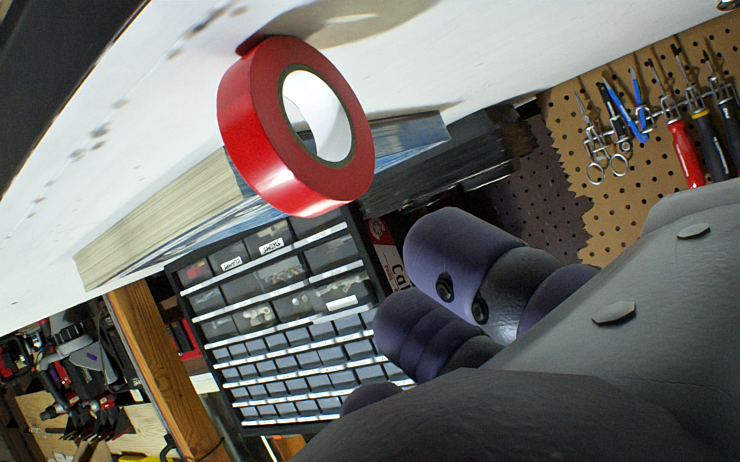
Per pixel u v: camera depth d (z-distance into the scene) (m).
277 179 0.145
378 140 0.396
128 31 0.112
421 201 0.807
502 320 0.066
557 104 0.734
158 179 0.281
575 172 0.748
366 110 0.350
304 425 0.971
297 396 0.961
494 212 0.961
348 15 0.165
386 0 0.165
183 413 1.146
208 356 1.082
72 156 0.177
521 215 0.934
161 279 1.751
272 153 0.140
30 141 0.151
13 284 0.383
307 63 0.165
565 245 0.904
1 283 0.350
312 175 0.149
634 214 0.716
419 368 0.085
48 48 0.132
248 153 0.143
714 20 0.579
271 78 0.147
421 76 0.311
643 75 0.656
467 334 0.085
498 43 0.299
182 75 0.155
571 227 0.890
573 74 0.668
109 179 0.232
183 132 0.216
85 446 2.371
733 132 0.584
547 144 0.874
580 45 0.427
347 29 0.178
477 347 0.081
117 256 0.356
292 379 0.970
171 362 1.165
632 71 0.647
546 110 0.746
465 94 0.465
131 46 0.121
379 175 0.749
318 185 0.150
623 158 0.687
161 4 0.108
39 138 0.148
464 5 0.201
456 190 0.996
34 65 0.139
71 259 0.409
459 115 0.626
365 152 0.176
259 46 0.147
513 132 0.672
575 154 0.741
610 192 0.727
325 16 0.158
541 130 0.873
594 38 0.415
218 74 0.169
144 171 0.249
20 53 0.143
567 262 0.910
